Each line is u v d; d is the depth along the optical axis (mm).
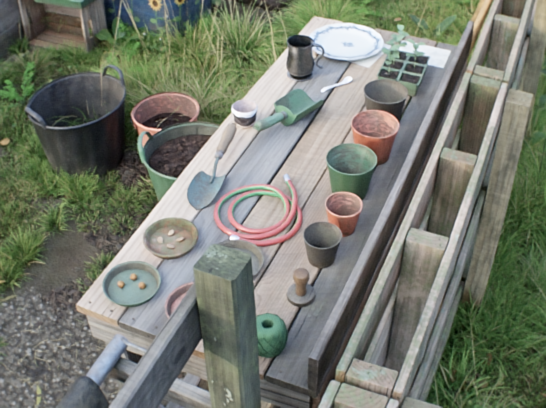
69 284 2791
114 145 3232
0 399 2381
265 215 1890
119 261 1777
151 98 3305
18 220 3038
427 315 1413
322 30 2588
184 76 3819
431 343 1862
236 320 1100
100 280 1727
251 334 1180
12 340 2579
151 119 3338
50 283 2795
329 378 1588
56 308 2699
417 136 1951
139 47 3853
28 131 3528
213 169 1998
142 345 1670
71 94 3378
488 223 2343
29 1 4133
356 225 1859
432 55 2488
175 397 1377
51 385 2433
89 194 3144
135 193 3171
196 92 3438
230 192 1937
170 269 1751
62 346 2559
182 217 1892
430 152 2172
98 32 4088
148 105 3311
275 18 4392
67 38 4260
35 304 2712
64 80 3326
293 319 1644
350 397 1274
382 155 2007
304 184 1980
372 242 1653
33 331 2610
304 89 2327
